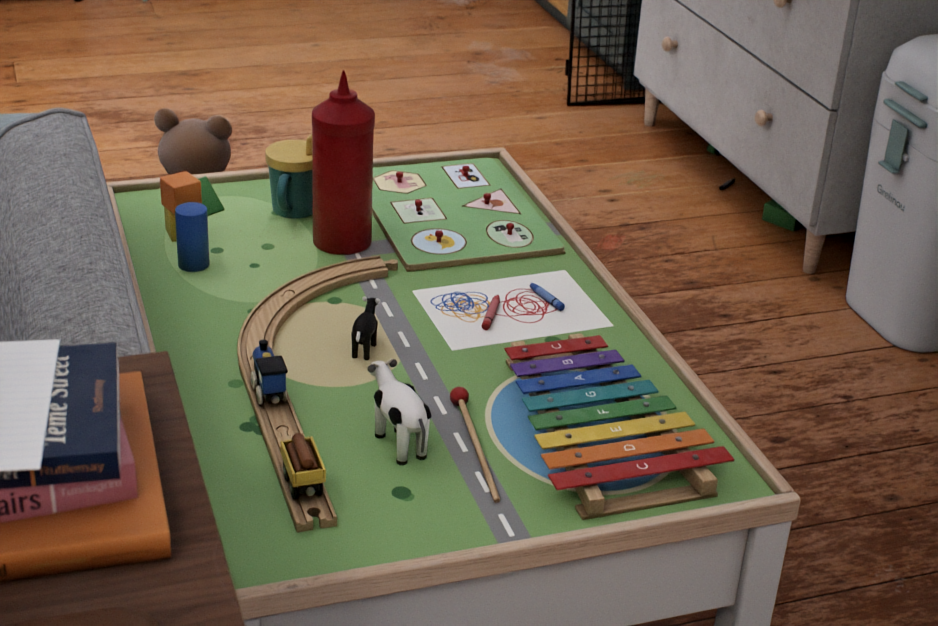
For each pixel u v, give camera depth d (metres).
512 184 2.061
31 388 0.919
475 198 2.014
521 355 1.614
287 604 1.294
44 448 0.866
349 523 1.389
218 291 1.769
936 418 2.460
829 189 2.777
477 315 1.749
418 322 1.728
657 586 1.456
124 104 3.492
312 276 1.790
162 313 1.717
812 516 2.203
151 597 0.860
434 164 2.108
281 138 3.359
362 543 1.364
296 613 1.319
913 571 2.100
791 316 2.745
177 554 0.896
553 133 3.466
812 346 2.650
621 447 1.468
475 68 3.827
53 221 1.563
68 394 0.918
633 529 1.388
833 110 2.701
